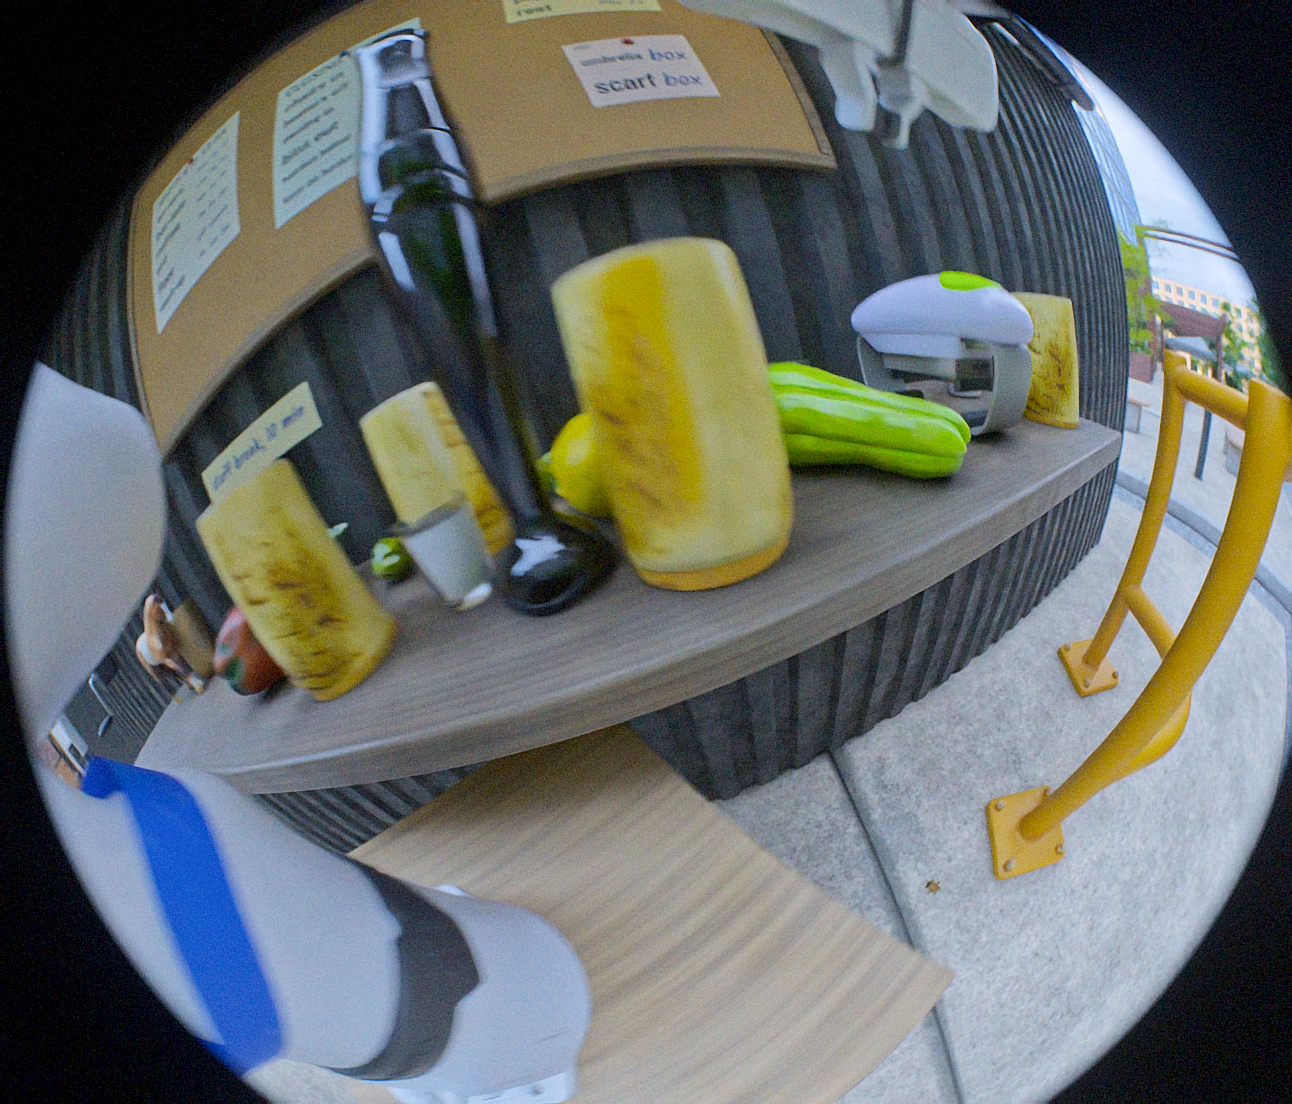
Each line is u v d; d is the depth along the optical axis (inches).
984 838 21.07
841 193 11.45
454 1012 2.33
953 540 5.55
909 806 27.86
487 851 8.71
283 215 5.13
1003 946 11.06
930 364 8.92
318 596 5.72
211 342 6.40
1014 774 24.34
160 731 6.73
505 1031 2.77
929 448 6.47
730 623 5.37
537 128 7.19
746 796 35.43
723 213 11.54
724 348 4.21
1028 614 38.40
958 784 27.11
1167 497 12.16
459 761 5.31
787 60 5.44
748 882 6.85
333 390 11.30
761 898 6.41
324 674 5.87
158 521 2.14
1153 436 60.45
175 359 5.37
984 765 27.15
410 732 4.95
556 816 9.56
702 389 4.39
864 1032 2.69
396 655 7.01
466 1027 2.32
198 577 11.52
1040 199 9.46
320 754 4.75
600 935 6.29
